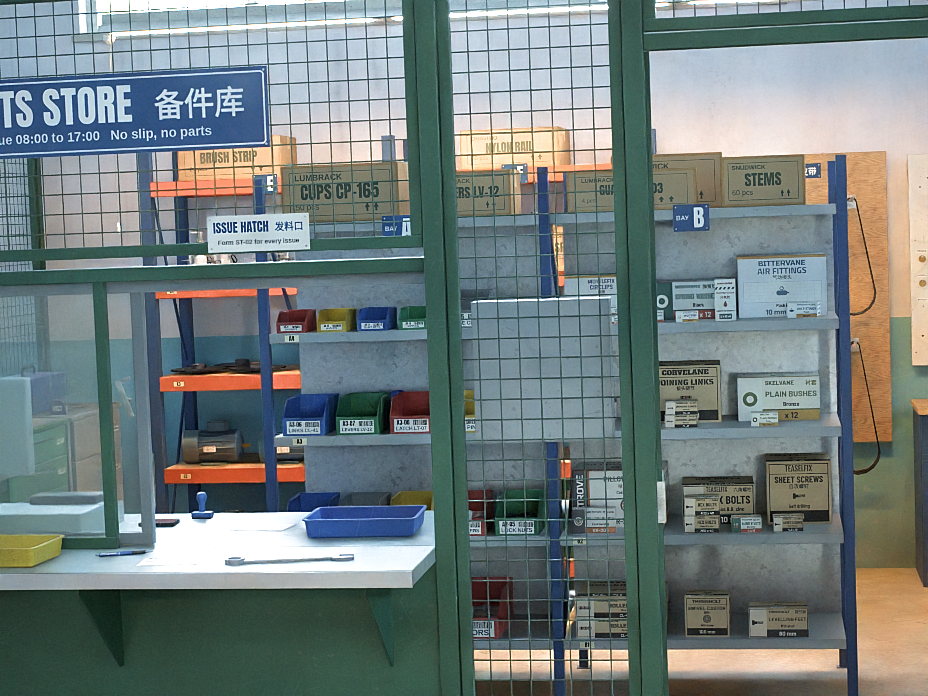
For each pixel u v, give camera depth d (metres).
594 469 6.662
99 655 4.856
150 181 8.925
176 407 9.626
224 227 4.712
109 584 4.497
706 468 6.818
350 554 4.585
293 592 4.763
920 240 8.937
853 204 8.969
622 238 4.565
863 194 8.962
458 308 4.640
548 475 6.476
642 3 4.546
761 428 6.354
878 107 8.975
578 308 4.629
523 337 4.637
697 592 6.537
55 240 9.659
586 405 4.644
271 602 4.774
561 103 9.206
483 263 6.888
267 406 6.612
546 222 6.412
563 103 9.205
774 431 6.348
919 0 8.908
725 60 9.069
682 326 6.369
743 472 6.799
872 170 8.947
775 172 6.378
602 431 4.643
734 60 9.062
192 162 8.975
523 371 4.662
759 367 6.762
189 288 4.777
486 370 4.676
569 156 9.038
